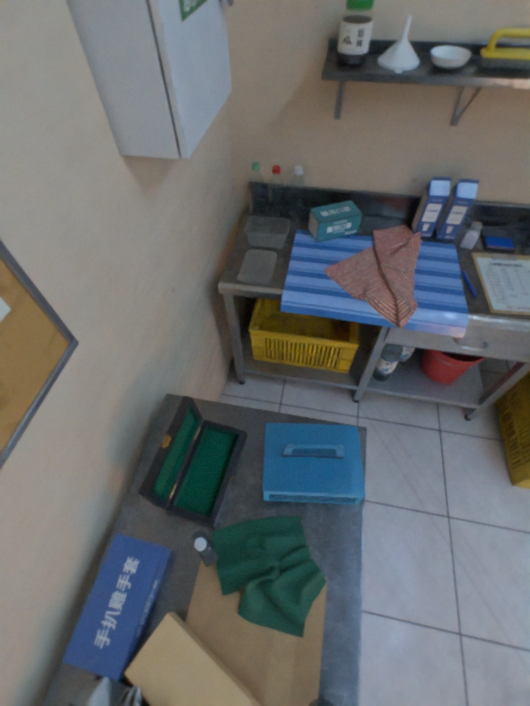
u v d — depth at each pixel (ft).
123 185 2.463
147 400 3.347
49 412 2.063
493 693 4.051
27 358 1.793
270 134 4.549
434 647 4.297
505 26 3.356
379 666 4.208
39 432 2.006
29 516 2.025
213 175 4.256
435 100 3.924
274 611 2.525
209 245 4.487
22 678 2.167
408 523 5.098
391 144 4.369
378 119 4.179
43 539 2.172
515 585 4.639
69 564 2.481
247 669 2.356
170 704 2.123
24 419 1.812
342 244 4.710
